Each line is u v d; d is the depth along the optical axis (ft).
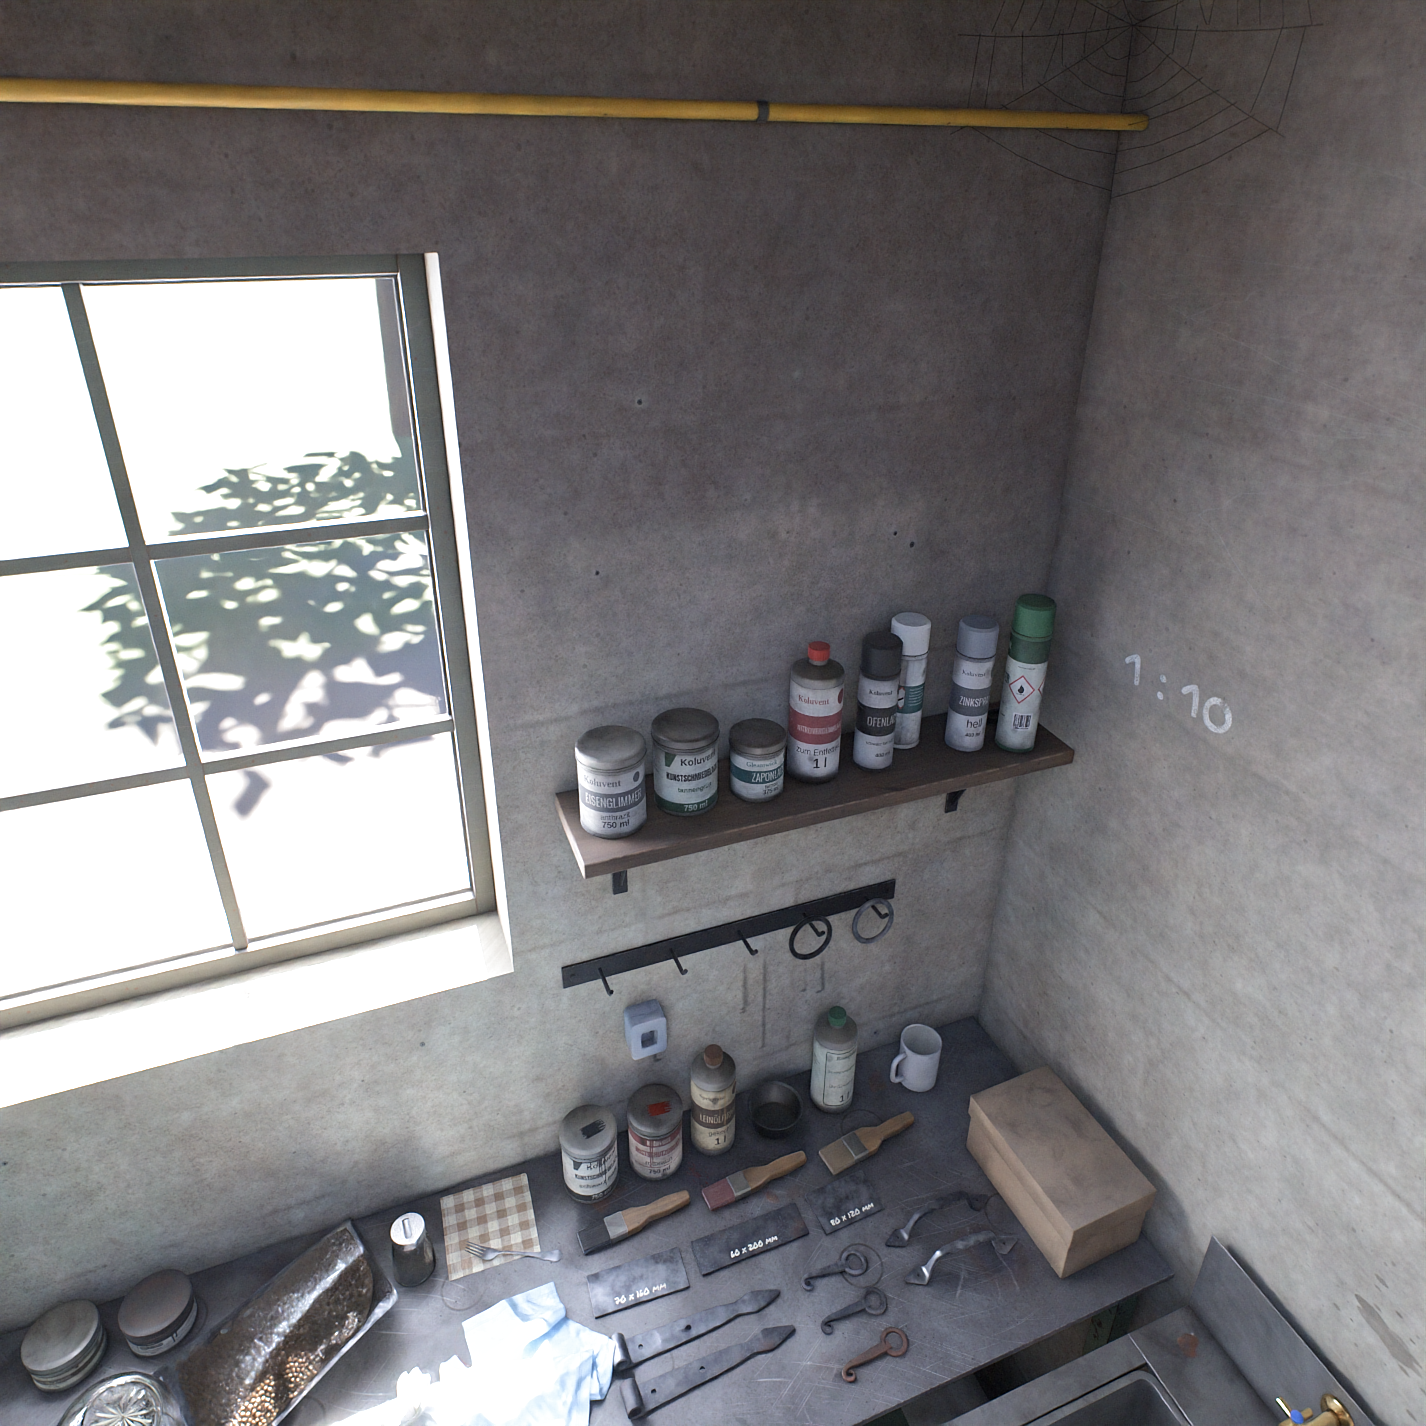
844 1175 5.917
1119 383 4.949
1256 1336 4.916
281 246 3.625
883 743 5.139
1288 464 4.134
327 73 3.467
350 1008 5.142
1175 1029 5.261
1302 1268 4.700
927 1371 4.972
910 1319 5.193
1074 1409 4.898
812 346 4.558
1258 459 4.266
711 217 4.155
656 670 4.951
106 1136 4.863
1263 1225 4.888
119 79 3.266
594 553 4.573
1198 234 4.381
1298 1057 4.539
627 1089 6.089
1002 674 5.846
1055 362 5.092
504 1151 5.913
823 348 4.583
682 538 4.709
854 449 4.860
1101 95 4.587
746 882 5.759
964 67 4.295
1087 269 4.938
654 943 5.668
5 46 3.131
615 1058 5.943
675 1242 5.541
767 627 5.094
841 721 5.059
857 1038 6.144
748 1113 6.288
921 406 4.902
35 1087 4.687
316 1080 5.194
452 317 3.938
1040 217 4.724
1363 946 4.142
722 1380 4.923
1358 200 3.697
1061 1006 6.175
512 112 3.589
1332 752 4.143
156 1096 4.876
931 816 6.110
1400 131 3.521
